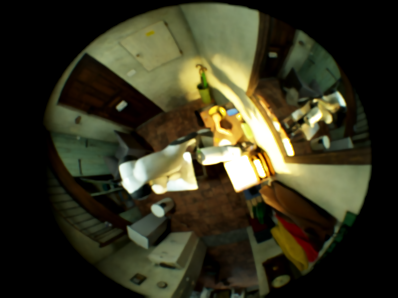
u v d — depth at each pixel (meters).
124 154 1.245
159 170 0.338
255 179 0.860
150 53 0.565
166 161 0.357
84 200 0.755
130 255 0.872
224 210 1.642
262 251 0.722
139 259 0.812
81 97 0.494
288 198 0.405
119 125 1.622
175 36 0.430
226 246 1.542
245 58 0.325
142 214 1.940
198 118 1.739
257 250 0.788
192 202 1.752
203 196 1.727
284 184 0.610
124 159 0.338
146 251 1.160
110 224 1.094
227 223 1.607
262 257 0.601
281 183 0.659
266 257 0.566
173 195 1.824
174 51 0.664
